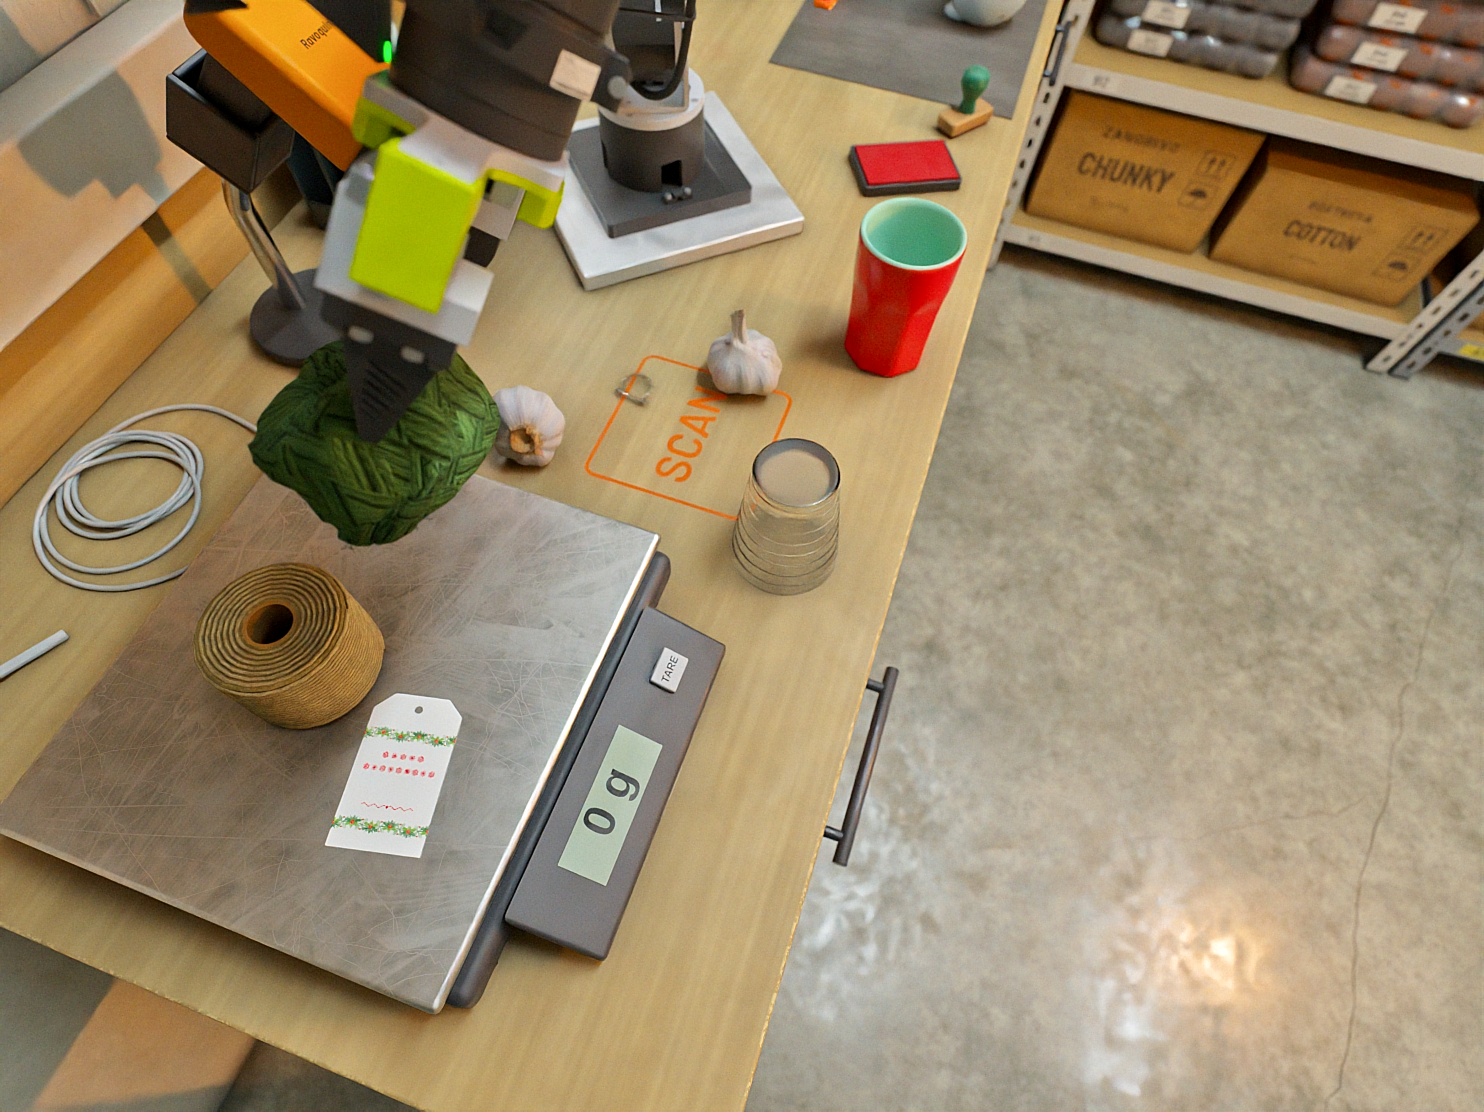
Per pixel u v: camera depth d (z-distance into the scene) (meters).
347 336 0.238
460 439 0.299
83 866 0.430
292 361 0.654
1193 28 1.561
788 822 0.501
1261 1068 1.226
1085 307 2.017
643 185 0.733
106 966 0.449
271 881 0.429
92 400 0.627
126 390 0.645
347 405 0.272
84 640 0.541
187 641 0.493
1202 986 1.278
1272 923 1.328
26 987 0.766
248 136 0.501
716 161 0.765
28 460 0.595
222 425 0.632
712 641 0.533
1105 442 1.808
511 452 0.598
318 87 0.448
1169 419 1.849
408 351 0.227
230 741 0.464
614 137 0.703
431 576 0.521
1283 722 1.500
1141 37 1.604
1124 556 1.663
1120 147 1.766
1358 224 1.732
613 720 0.488
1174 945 1.305
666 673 0.507
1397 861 1.384
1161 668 1.544
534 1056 0.436
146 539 0.580
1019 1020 1.245
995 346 1.939
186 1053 1.039
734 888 0.481
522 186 0.252
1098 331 1.977
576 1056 0.436
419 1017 0.443
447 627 0.504
